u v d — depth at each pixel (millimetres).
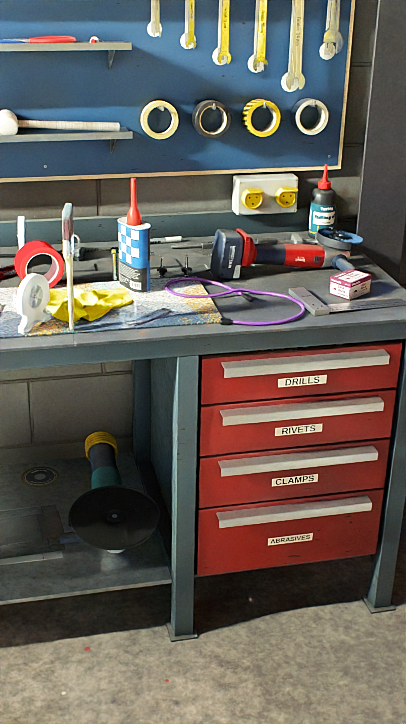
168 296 2285
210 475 2290
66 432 2932
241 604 2609
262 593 2652
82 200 2626
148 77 2499
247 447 2278
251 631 2512
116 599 2618
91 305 2184
